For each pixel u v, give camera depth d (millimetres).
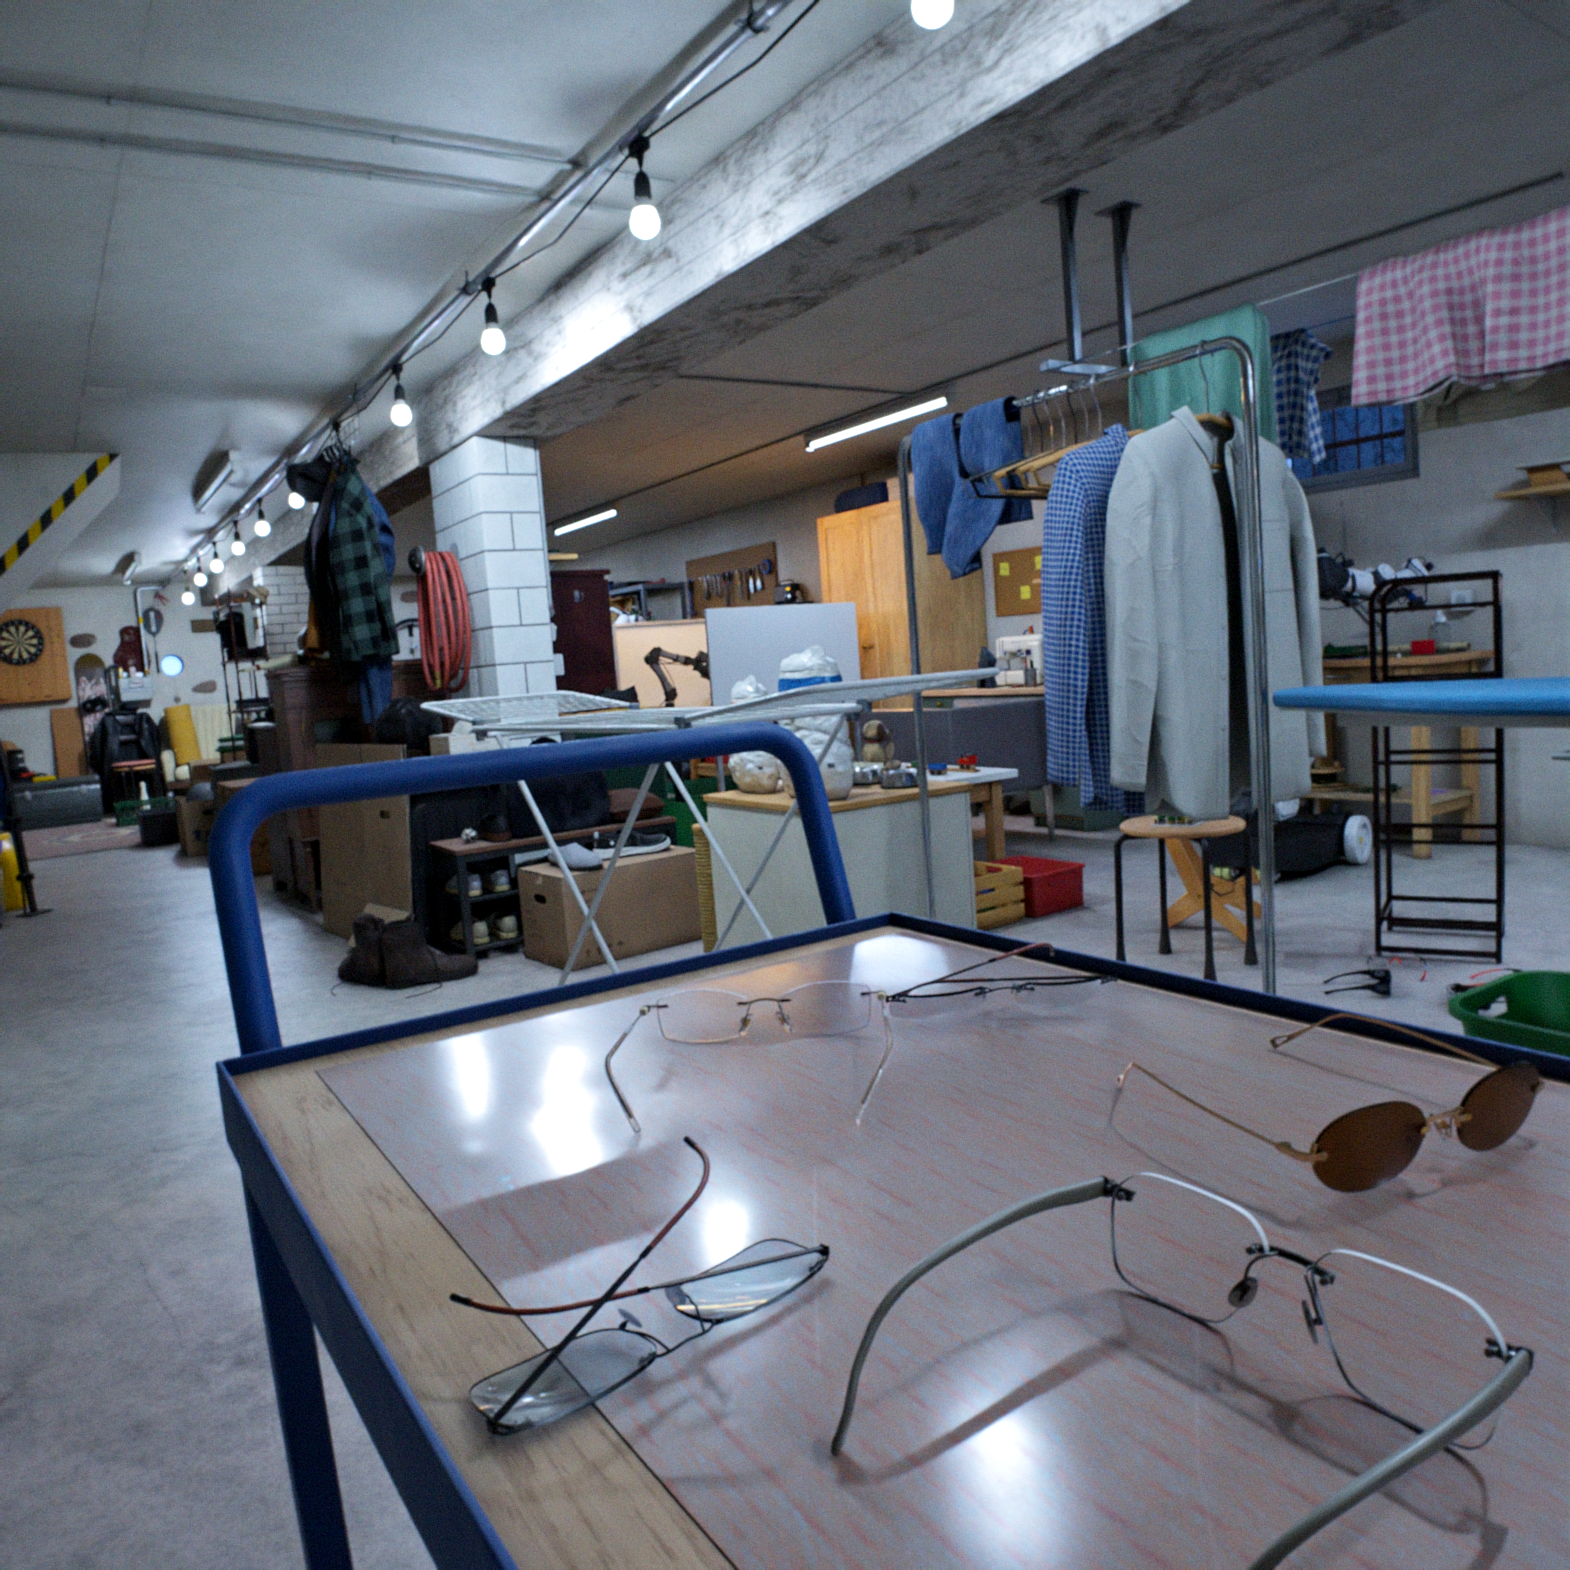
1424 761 3351
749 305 3245
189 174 2751
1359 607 5449
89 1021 3815
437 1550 325
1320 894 4333
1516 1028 2079
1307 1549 264
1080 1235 422
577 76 2469
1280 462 2259
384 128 2624
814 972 808
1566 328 2227
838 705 2687
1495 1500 272
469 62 2368
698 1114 567
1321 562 4573
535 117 2642
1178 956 3665
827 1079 601
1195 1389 328
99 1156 2639
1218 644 2170
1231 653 2313
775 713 2525
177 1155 2622
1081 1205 444
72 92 2294
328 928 4995
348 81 2395
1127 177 3247
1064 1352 351
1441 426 2850
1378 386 2574
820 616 7157
